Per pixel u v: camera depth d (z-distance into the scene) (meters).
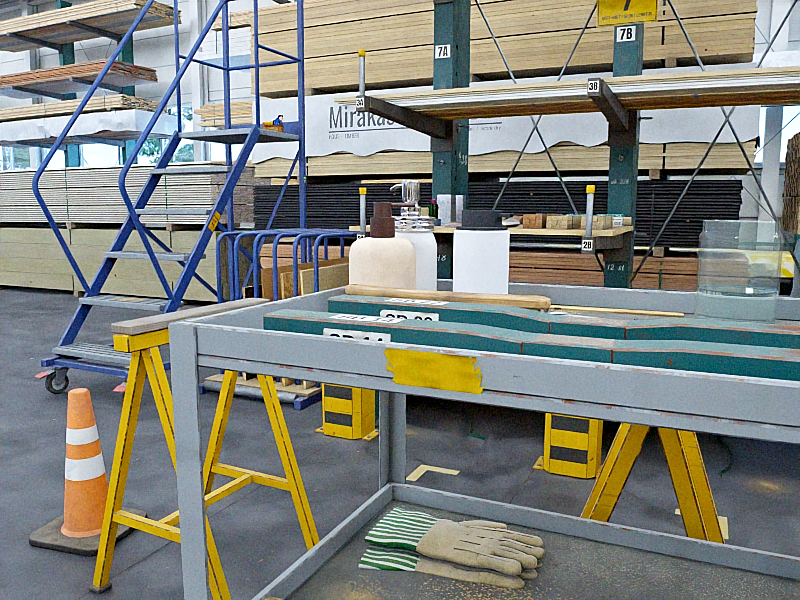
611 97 2.698
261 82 6.039
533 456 2.672
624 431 1.412
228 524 2.085
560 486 2.381
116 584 1.739
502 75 5.239
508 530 0.983
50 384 3.485
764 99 2.870
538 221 2.795
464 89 2.772
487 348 0.549
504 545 0.940
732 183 4.533
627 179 3.374
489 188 5.282
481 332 0.556
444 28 3.678
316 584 0.879
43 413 3.191
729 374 0.474
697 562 0.930
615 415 0.477
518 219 3.494
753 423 0.440
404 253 0.886
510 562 0.888
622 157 3.366
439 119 3.639
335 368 0.575
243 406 3.334
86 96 3.619
